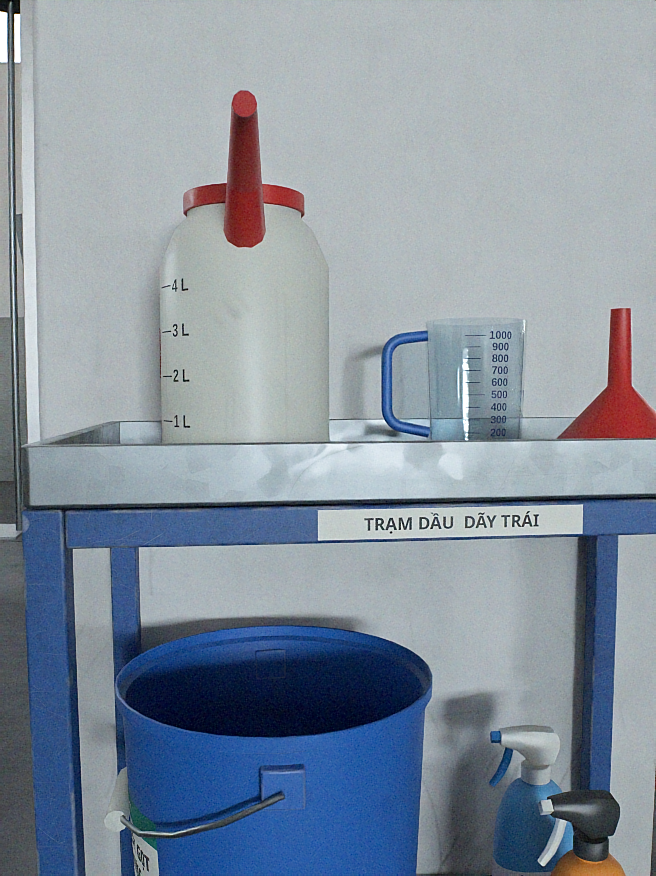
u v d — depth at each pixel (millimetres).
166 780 679
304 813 657
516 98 994
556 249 1012
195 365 754
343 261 987
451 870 1055
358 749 670
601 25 999
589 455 602
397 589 1021
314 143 974
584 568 1044
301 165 974
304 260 765
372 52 973
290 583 1007
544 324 1017
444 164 991
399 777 709
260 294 743
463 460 593
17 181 6500
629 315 724
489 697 1044
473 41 984
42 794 579
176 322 766
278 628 944
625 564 1050
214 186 762
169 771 675
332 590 1013
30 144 970
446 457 591
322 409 799
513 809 886
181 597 995
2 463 6640
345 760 664
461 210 997
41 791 578
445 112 987
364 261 990
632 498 613
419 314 1001
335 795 664
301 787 642
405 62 978
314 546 1007
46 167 945
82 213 953
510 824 885
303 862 661
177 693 884
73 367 964
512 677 1045
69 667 577
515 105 995
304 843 660
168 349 779
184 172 961
